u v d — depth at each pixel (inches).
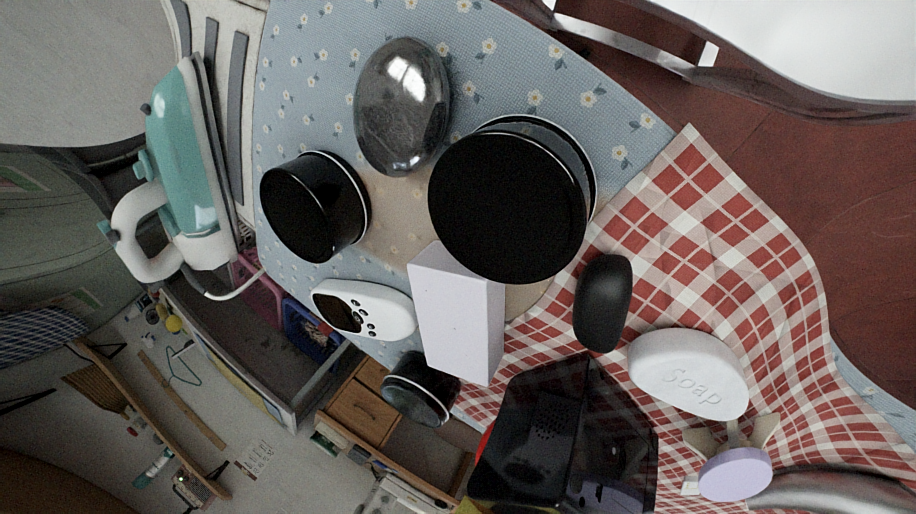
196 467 41.32
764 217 4.67
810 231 27.07
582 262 6.99
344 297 10.65
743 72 11.94
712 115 27.15
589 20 26.97
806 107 6.65
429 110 5.40
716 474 6.25
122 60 8.71
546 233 5.13
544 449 6.72
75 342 37.06
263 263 13.93
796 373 5.88
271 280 56.88
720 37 5.59
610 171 5.64
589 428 6.81
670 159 4.99
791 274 4.89
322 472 57.14
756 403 7.06
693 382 6.48
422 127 5.61
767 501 7.62
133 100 9.73
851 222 23.50
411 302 10.33
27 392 36.82
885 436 5.62
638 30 25.54
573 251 5.08
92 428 37.20
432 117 5.51
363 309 10.58
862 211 22.55
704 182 4.93
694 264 5.89
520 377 9.93
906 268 23.69
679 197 5.29
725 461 5.88
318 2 5.56
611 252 6.55
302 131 8.09
